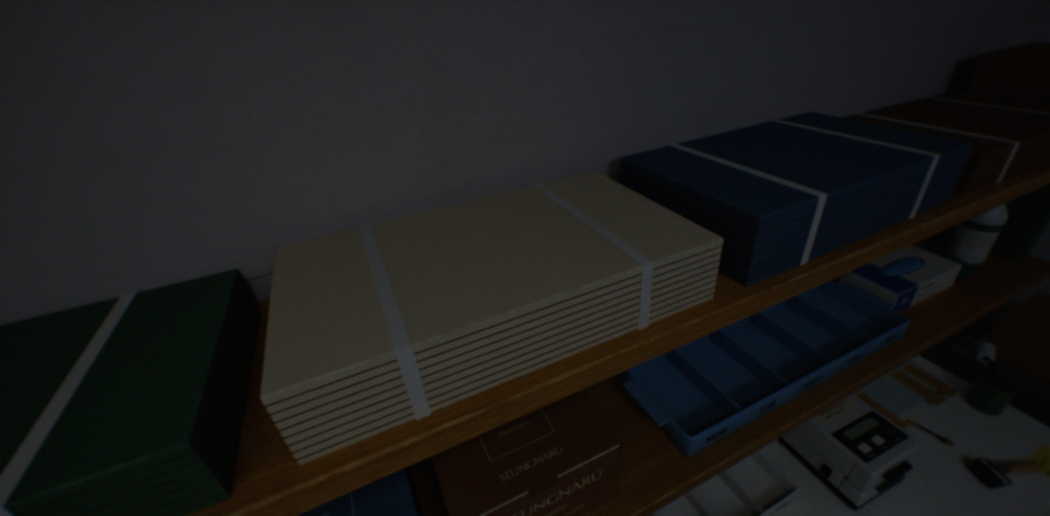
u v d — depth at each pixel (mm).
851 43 758
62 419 289
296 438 304
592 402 778
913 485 1058
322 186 481
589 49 549
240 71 406
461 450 573
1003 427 1176
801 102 767
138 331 367
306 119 447
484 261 408
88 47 356
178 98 395
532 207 507
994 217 1004
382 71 458
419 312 346
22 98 353
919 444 992
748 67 678
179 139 408
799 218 456
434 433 337
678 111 655
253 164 443
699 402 758
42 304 417
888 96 874
